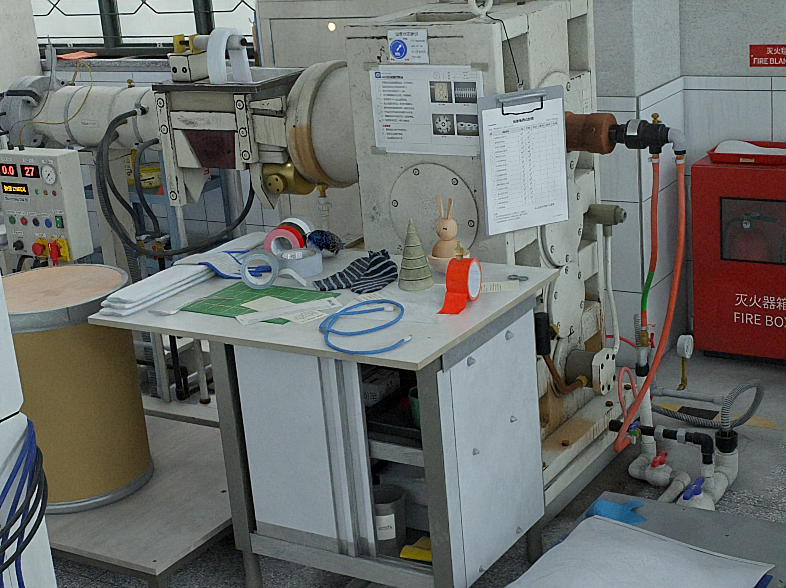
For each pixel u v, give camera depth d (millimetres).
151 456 3723
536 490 3226
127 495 3563
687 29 4437
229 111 3742
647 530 3215
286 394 3016
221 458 3749
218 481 3608
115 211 4307
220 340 2913
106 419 3481
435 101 3256
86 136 4189
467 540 2952
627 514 3287
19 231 4031
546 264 3458
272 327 2931
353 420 2970
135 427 3577
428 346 2733
